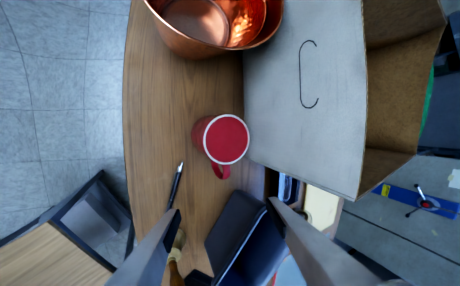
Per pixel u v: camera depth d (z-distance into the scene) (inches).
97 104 32.38
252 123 13.34
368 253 55.56
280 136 10.38
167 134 11.99
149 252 2.40
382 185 52.79
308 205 20.01
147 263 2.13
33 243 13.41
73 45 27.55
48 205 29.64
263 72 11.16
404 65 12.03
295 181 16.92
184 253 14.06
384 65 13.65
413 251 42.46
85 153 32.64
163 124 11.76
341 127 6.53
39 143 27.53
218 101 13.28
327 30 6.22
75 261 15.34
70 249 14.99
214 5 11.13
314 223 21.52
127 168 11.10
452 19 38.06
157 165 12.01
